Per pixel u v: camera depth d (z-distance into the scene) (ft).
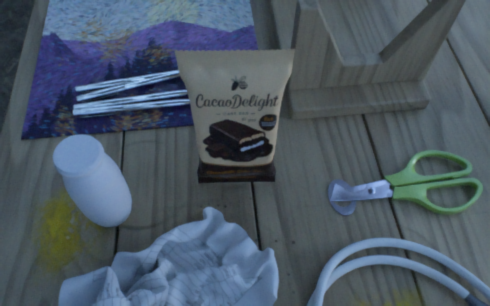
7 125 1.498
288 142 1.457
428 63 1.455
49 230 1.285
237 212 1.315
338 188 1.349
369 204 1.330
